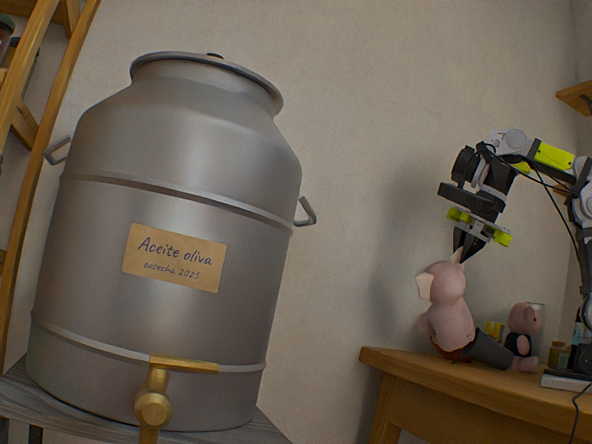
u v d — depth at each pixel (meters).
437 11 1.278
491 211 0.857
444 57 1.268
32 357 0.588
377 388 1.125
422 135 1.218
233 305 0.613
